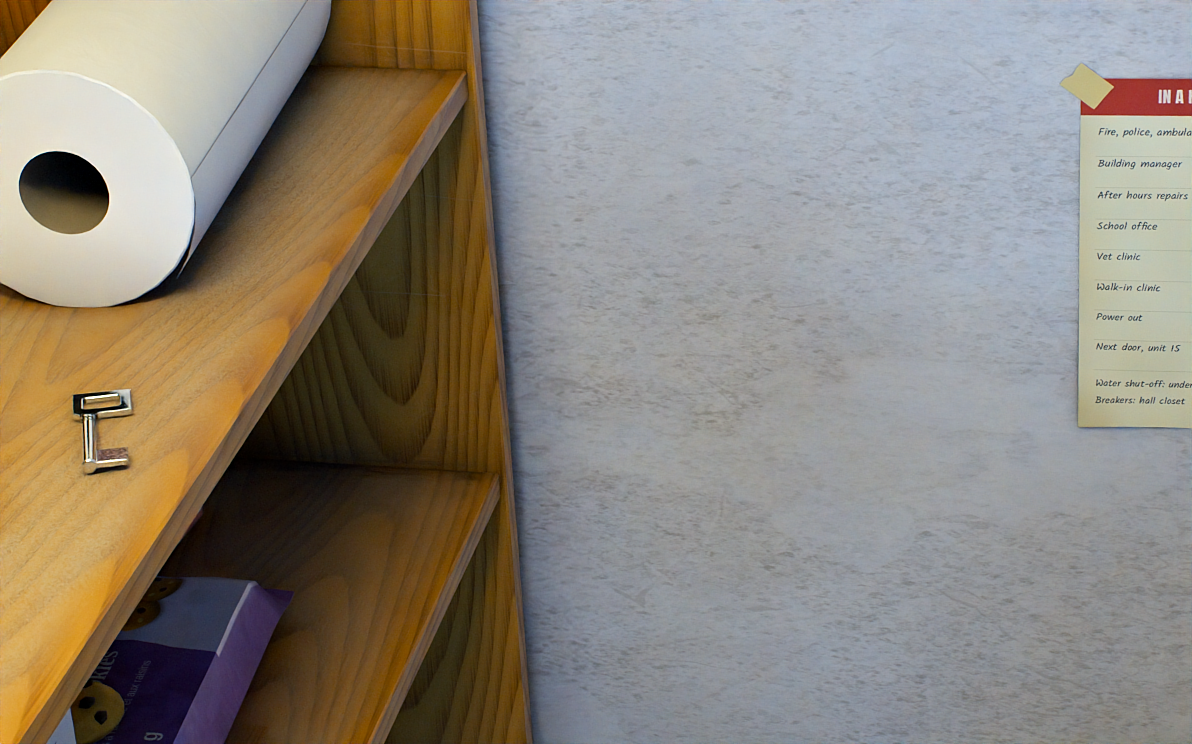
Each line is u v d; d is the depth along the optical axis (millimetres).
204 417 1176
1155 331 1558
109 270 1266
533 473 1693
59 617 1041
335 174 1400
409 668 1469
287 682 1455
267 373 1213
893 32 1508
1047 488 1623
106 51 1248
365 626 1499
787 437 1643
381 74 1520
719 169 1569
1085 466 1611
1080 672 1679
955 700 1707
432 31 1513
